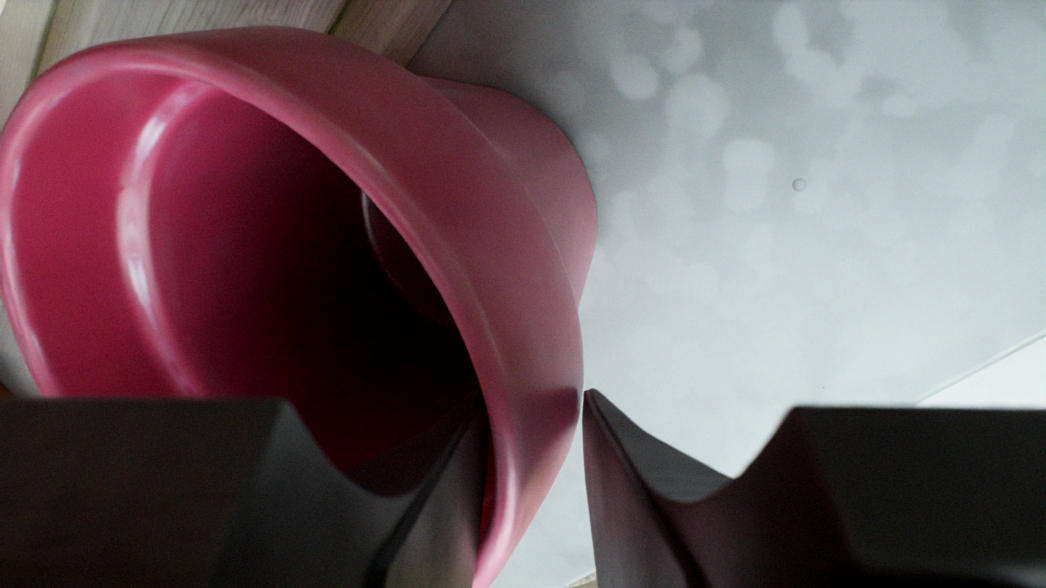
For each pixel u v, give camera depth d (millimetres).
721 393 246
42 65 315
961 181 192
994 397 792
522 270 130
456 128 135
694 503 63
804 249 215
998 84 180
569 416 147
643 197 229
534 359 128
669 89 213
